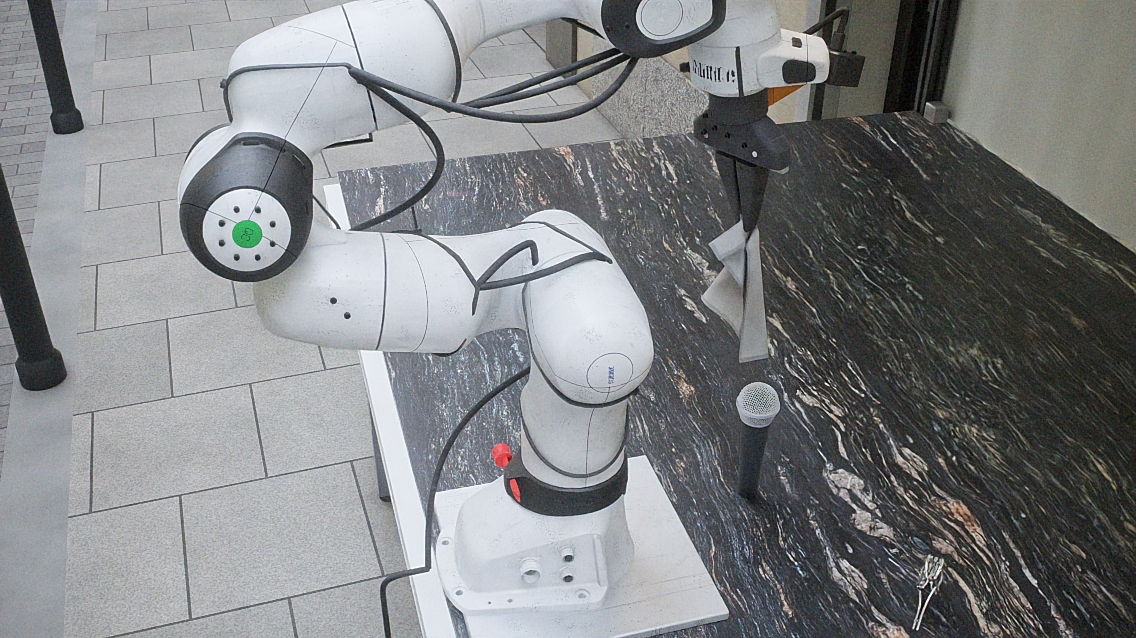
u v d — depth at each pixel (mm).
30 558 2371
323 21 905
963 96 2335
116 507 2513
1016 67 2146
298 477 2611
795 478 1396
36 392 2880
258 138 880
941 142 2296
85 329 3137
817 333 1678
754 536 1308
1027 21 2094
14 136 4299
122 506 2517
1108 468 1415
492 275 1046
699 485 1384
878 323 1704
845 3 2693
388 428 1479
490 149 4208
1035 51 2094
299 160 919
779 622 1195
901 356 1628
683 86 3702
